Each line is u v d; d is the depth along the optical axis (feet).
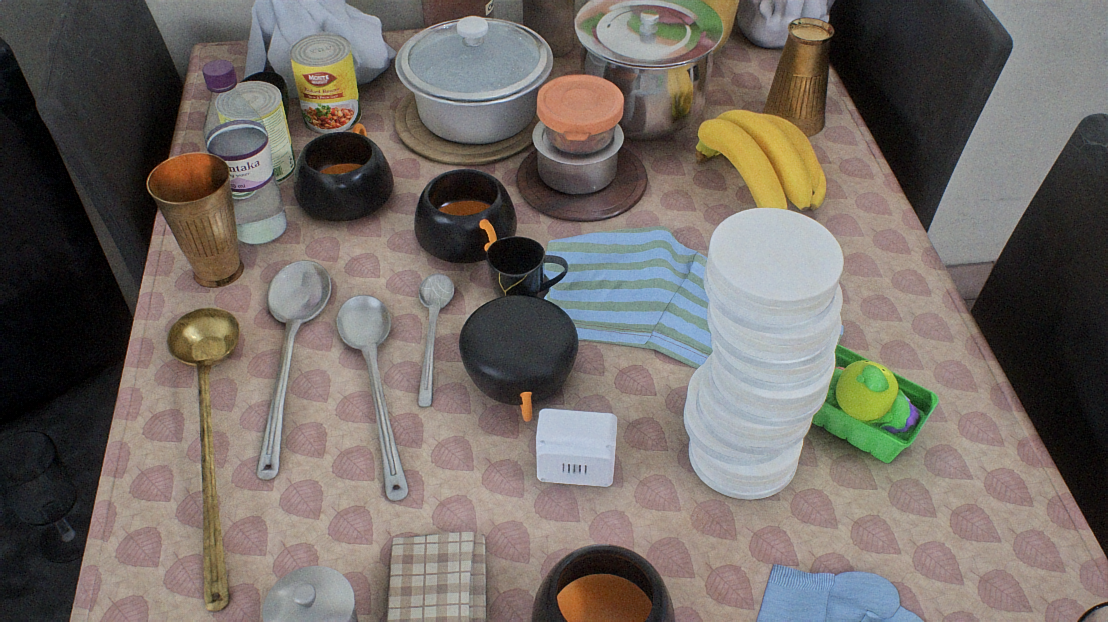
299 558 2.986
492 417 3.343
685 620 2.855
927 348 3.552
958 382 3.447
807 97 4.258
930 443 3.274
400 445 3.266
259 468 3.185
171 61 4.867
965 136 4.128
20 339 4.411
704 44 4.097
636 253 3.786
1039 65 5.841
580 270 3.776
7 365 4.430
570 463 3.034
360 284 3.764
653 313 3.624
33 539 4.144
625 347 3.552
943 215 6.603
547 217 4.022
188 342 3.527
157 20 4.984
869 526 3.063
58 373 4.637
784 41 4.802
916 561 2.983
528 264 3.719
